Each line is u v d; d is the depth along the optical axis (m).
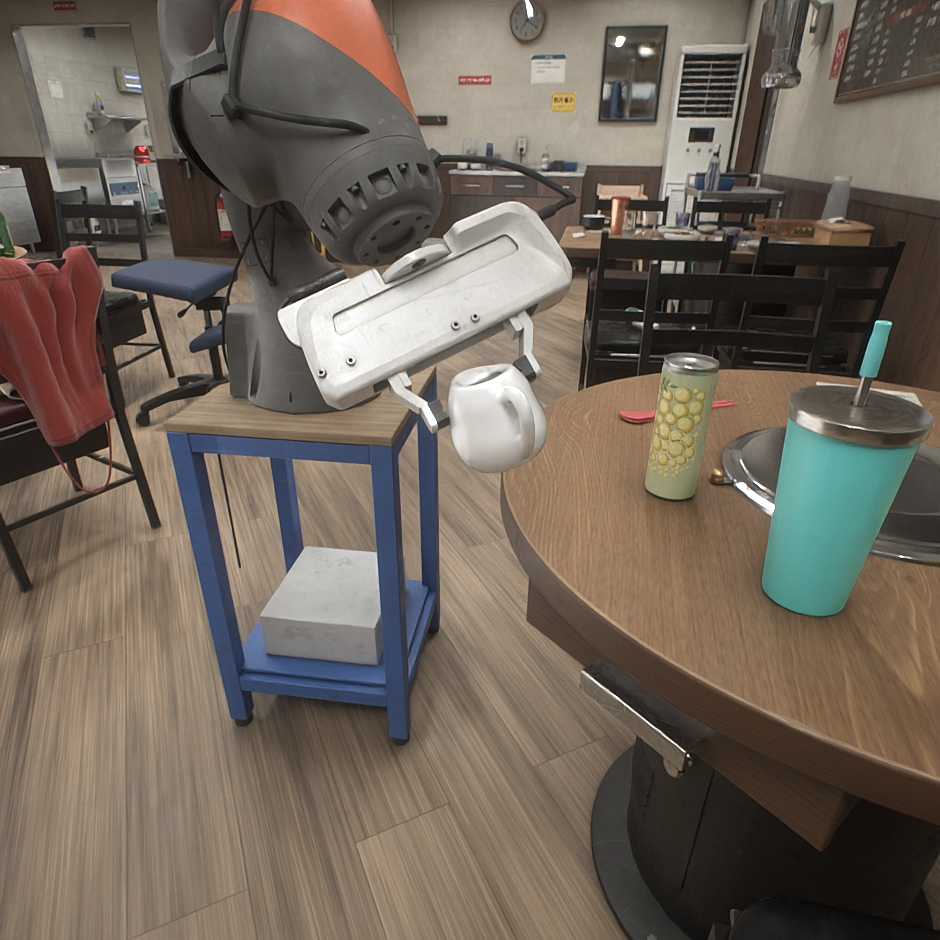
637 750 1.027
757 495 0.729
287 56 0.413
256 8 0.419
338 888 1.053
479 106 5.818
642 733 0.573
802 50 3.657
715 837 0.856
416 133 0.450
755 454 0.815
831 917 0.589
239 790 1.211
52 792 1.203
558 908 1.028
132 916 1.012
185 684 1.447
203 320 4.435
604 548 0.643
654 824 0.969
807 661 0.504
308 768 1.255
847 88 2.888
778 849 0.799
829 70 3.180
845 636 0.530
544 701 1.413
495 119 5.842
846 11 3.021
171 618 1.648
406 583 1.543
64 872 1.072
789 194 3.660
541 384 3.305
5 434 1.702
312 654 1.305
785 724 0.450
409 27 5.641
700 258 2.060
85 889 1.048
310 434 1.006
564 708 1.396
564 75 5.594
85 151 8.289
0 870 1.074
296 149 0.431
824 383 1.103
